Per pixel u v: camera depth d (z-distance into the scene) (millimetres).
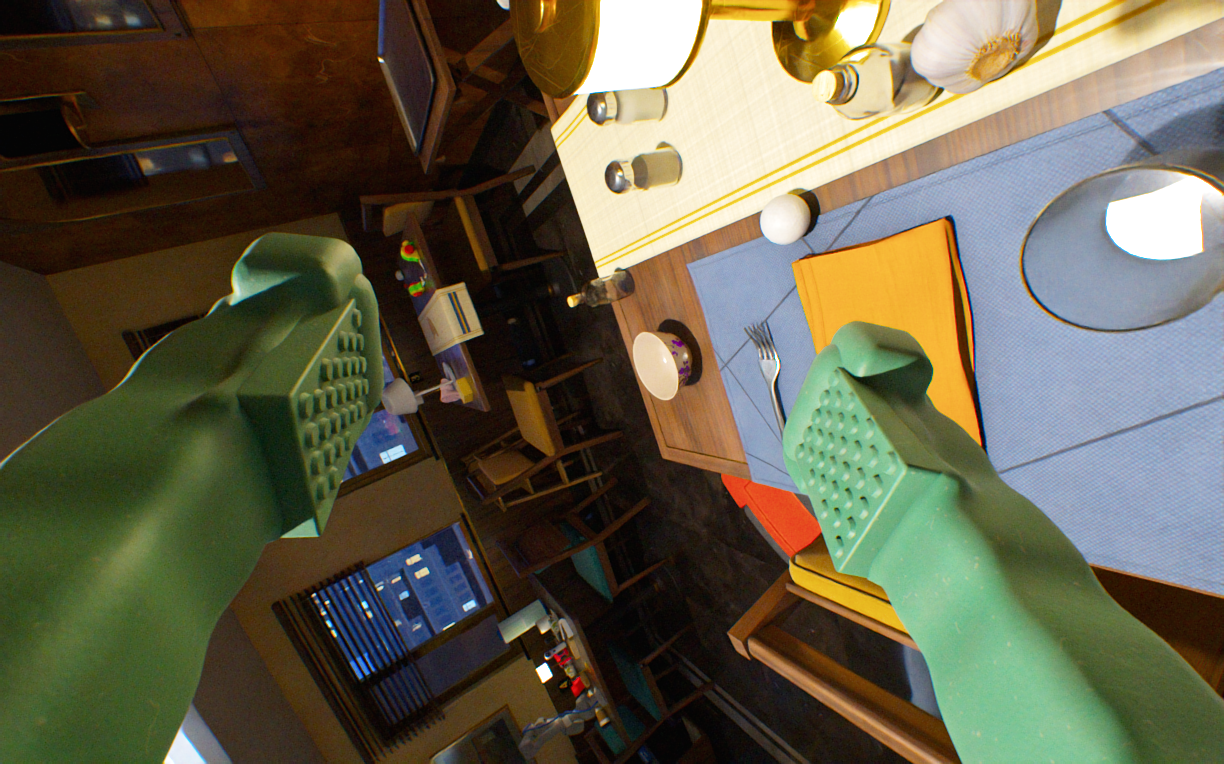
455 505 3338
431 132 1266
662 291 630
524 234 2814
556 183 2252
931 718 389
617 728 2476
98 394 2306
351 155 2255
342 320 65
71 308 2318
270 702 2624
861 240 371
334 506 2960
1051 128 253
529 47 241
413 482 3195
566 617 2397
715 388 614
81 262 2275
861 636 1650
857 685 443
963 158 294
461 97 1121
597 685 2448
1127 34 215
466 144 2612
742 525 2036
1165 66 210
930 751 362
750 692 2623
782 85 377
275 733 2516
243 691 2406
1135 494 280
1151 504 275
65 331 2245
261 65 1444
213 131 1649
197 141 1659
